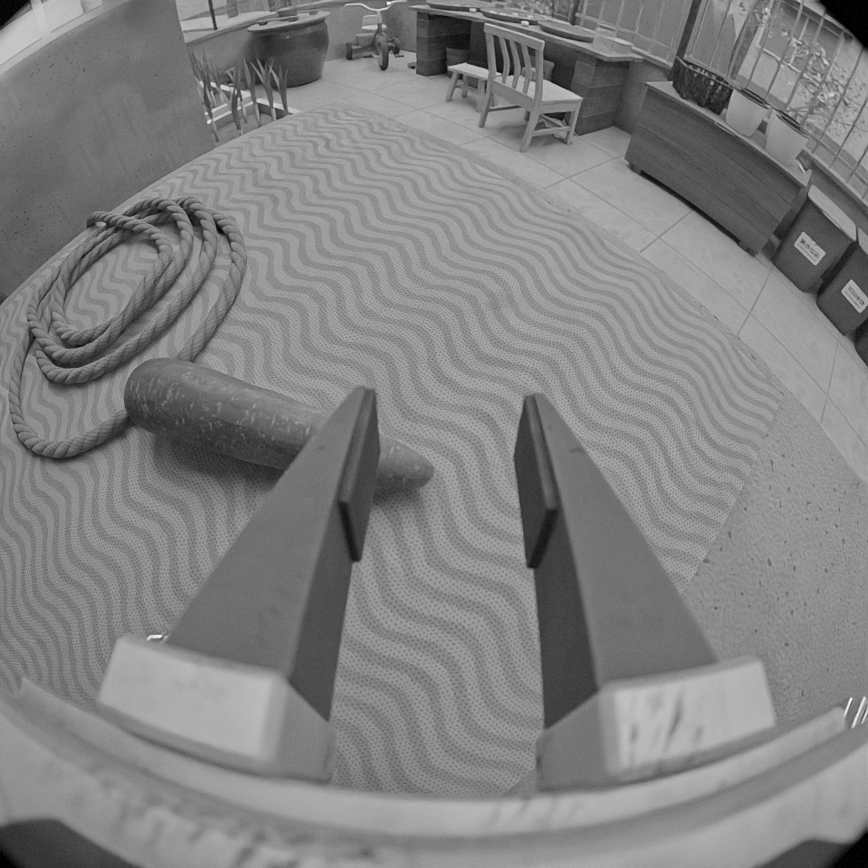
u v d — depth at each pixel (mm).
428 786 139
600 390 219
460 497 193
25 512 180
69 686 142
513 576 179
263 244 264
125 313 219
